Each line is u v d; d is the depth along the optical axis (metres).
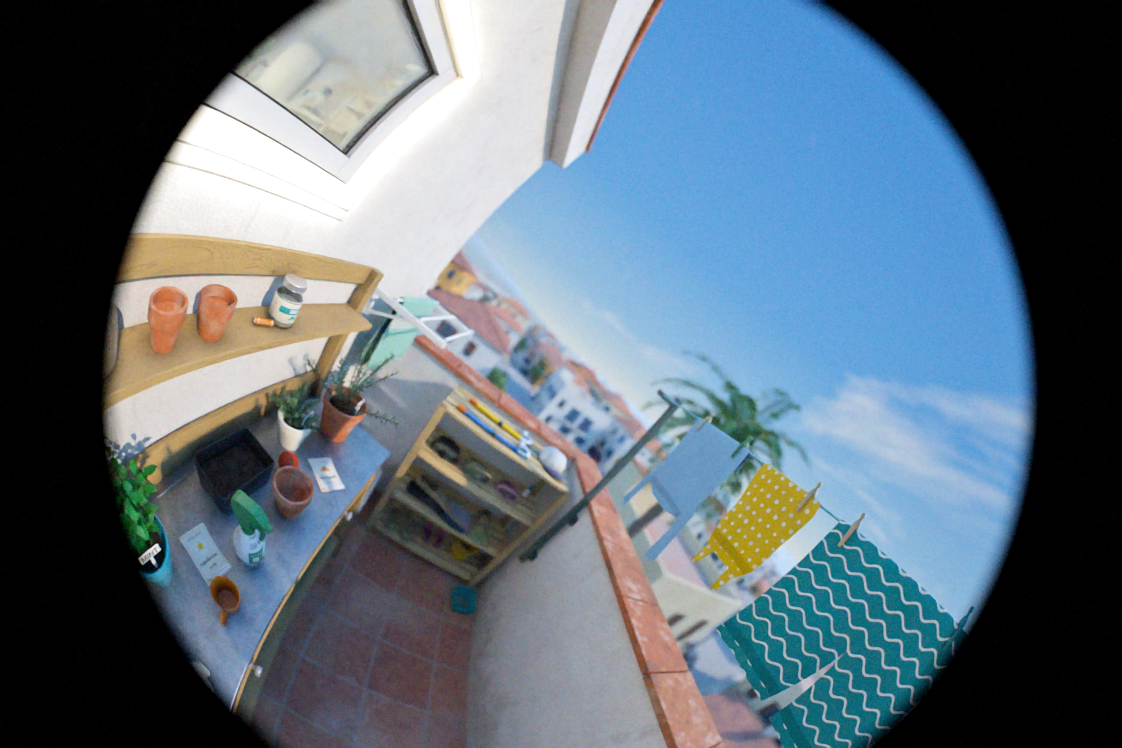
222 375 0.305
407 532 1.408
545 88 0.587
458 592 1.390
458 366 1.548
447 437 1.463
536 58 0.408
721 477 0.664
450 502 1.446
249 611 0.163
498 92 0.475
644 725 0.350
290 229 0.315
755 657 0.278
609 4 0.207
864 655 0.121
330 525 0.502
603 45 0.379
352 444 0.784
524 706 0.600
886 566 0.196
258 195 0.184
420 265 1.052
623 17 0.263
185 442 0.193
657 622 0.714
